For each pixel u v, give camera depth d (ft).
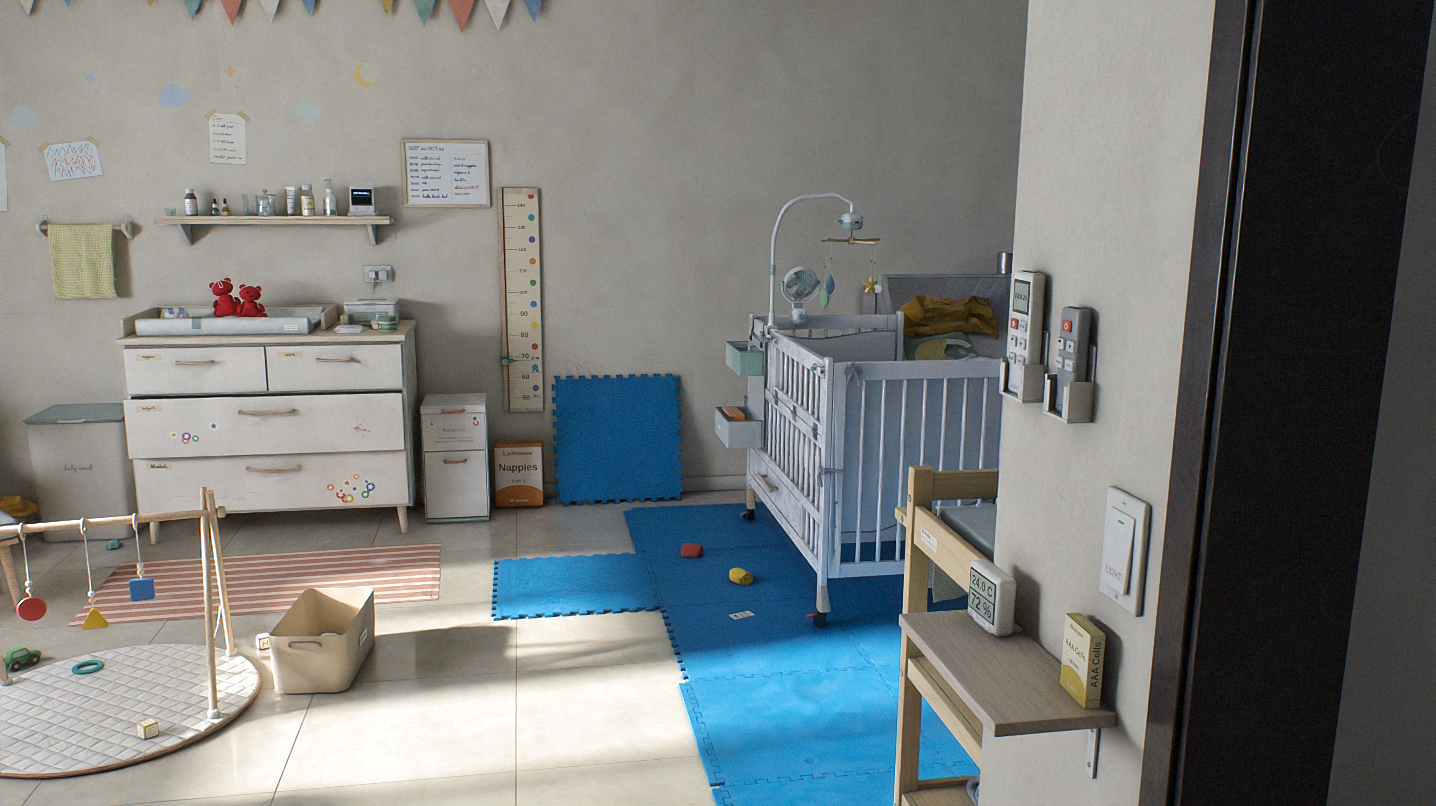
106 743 9.702
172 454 14.588
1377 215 3.150
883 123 17.293
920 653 7.955
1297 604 3.371
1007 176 17.836
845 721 10.303
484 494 16.164
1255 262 3.110
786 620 12.640
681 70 16.573
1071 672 3.952
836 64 16.974
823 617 12.408
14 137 15.146
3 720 10.090
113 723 10.054
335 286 16.303
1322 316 3.184
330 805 8.912
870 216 17.559
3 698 10.510
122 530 15.289
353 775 9.360
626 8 16.252
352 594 11.937
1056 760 4.291
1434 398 3.976
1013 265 4.545
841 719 10.340
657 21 16.368
